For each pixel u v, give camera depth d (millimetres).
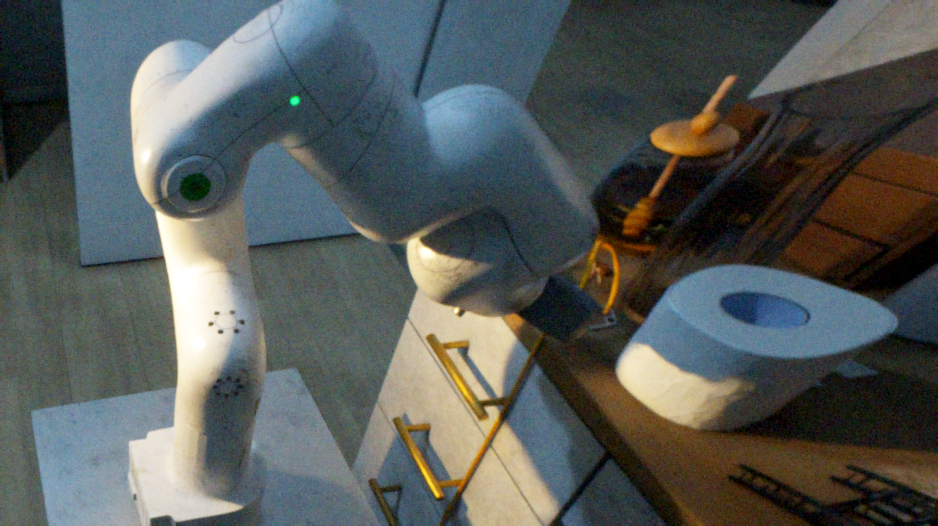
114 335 1904
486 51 2038
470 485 922
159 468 781
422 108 482
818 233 787
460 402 921
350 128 456
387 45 1747
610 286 803
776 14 2909
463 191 476
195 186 482
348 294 1978
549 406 757
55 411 944
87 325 1934
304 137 466
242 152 477
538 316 623
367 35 1723
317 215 2084
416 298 995
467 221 539
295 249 2123
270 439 899
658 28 2971
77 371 1818
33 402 1752
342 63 434
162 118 480
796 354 600
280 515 824
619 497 679
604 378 712
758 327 622
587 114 2578
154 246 2083
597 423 691
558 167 485
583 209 502
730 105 2536
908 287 728
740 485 625
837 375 704
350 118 452
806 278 660
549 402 756
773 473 633
